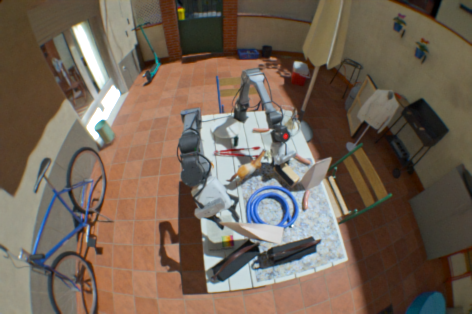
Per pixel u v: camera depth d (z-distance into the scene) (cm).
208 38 319.3
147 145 193.3
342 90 295.6
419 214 141.9
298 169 97.1
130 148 189.8
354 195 169.0
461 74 72.3
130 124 213.7
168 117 221.7
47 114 88.3
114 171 170.1
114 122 216.6
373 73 231.0
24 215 56.4
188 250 133.2
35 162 76.2
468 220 68.7
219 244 73.1
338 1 76.9
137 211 147.6
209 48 341.5
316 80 305.8
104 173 154.3
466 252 72.9
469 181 81.6
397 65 173.7
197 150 44.5
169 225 143.8
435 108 129.2
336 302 108.9
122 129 208.0
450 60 80.7
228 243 73.6
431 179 150.4
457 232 80.8
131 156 183.1
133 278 112.1
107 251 120.8
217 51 350.5
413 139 178.8
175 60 336.4
